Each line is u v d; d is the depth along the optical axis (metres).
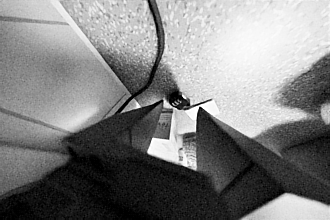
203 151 0.061
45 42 0.064
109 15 0.072
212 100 0.122
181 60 0.090
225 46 0.073
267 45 0.068
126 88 0.142
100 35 0.085
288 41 0.064
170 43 0.079
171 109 0.163
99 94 0.101
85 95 0.087
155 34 0.076
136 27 0.075
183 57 0.087
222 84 0.103
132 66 0.107
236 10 0.057
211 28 0.066
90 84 0.092
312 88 0.087
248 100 0.114
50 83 0.065
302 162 0.176
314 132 0.141
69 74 0.076
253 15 0.057
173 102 0.131
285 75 0.082
